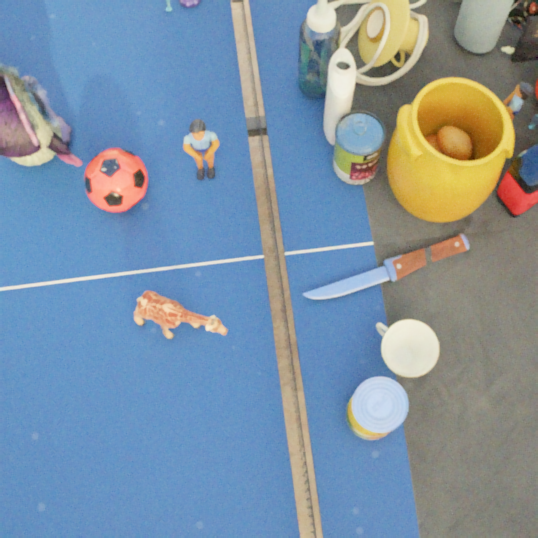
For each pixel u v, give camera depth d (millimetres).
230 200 1210
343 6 1326
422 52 1293
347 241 1187
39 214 1208
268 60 1291
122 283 1170
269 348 1136
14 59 1305
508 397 1106
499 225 1191
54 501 1067
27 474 1080
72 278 1174
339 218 1198
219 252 1184
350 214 1200
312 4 1329
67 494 1071
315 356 1132
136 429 1101
